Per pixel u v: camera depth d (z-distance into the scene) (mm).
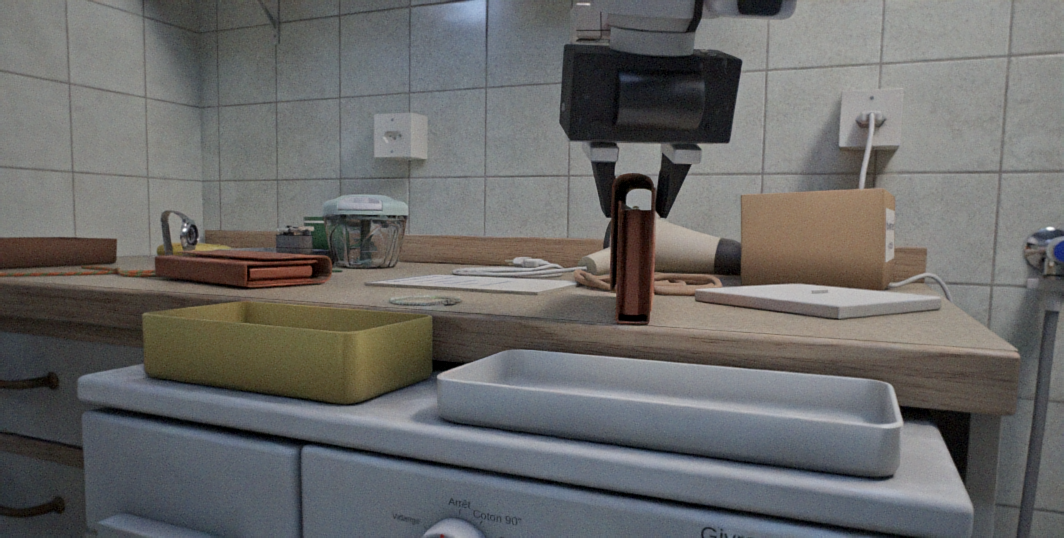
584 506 400
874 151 1015
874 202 775
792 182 1060
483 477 427
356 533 463
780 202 822
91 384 555
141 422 537
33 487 868
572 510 403
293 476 481
